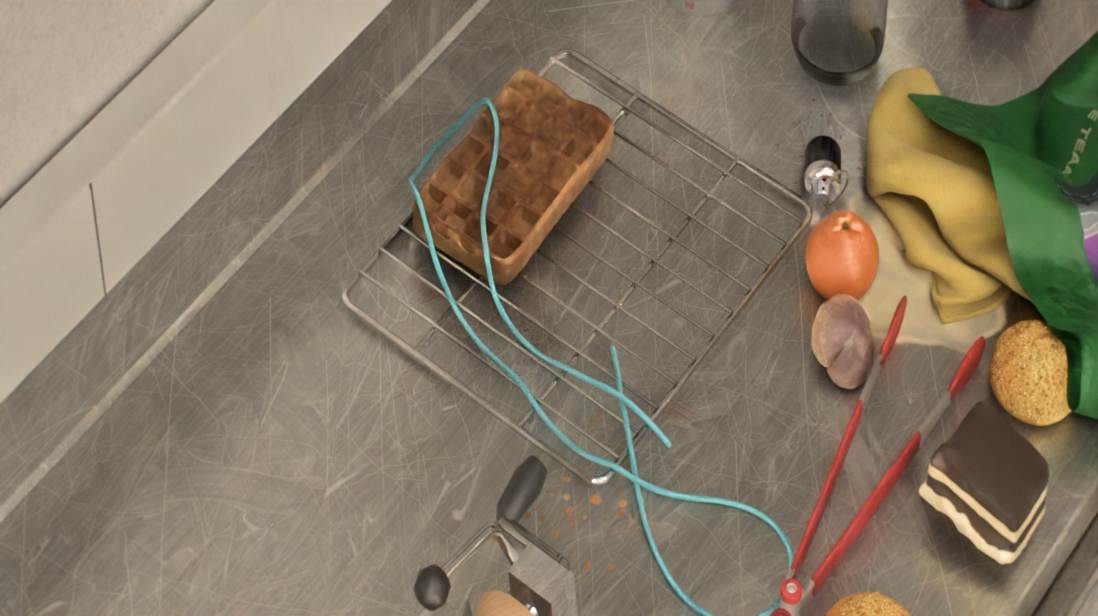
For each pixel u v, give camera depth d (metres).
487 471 1.968
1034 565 1.926
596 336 2.036
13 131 1.828
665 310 2.062
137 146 1.880
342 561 1.919
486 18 2.249
